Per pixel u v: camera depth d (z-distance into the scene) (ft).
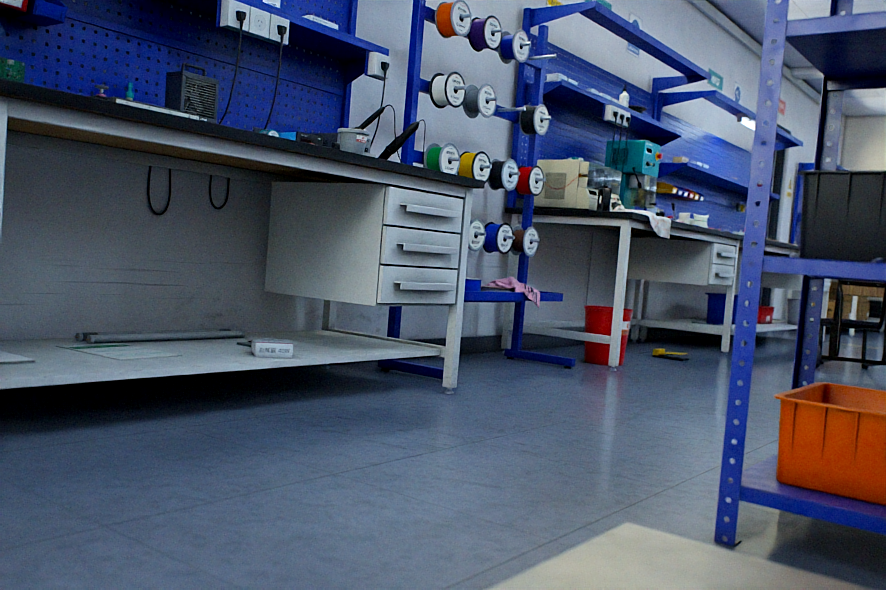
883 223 5.066
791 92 28.753
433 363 13.037
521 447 7.654
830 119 6.510
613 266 19.049
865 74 6.265
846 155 35.186
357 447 7.145
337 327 12.082
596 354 14.668
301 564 4.440
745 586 3.556
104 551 4.400
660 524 5.657
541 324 16.152
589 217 14.260
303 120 10.988
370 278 9.176
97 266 9.040
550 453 7.507
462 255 10.201
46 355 7.395
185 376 10.010
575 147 16.823
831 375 15.990
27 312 8.483
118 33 8.817
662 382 12.980
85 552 4.366
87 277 8.961
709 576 3.640
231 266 10.469
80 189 8.805
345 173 8.484
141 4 8.995
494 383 11.458
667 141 19.341
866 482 5.115
